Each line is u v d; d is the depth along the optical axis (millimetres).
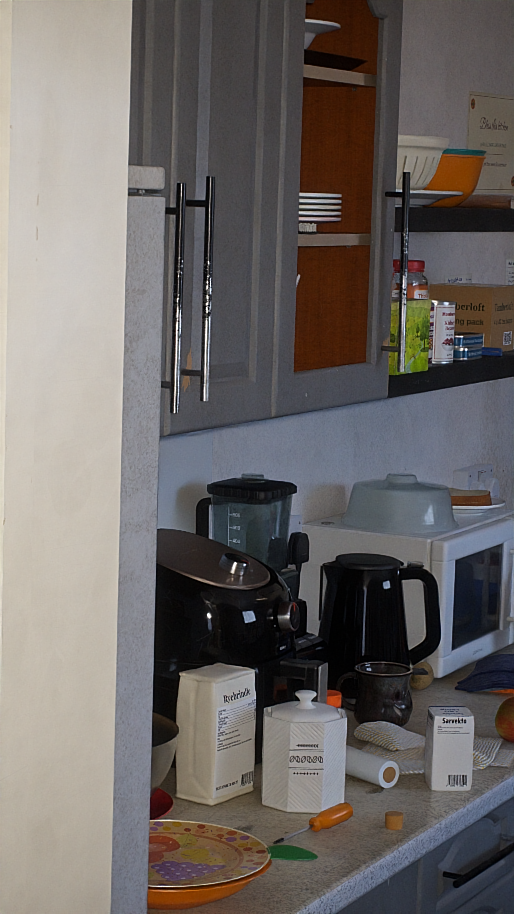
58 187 1342
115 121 1395
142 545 2214
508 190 4586
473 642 3813
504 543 3912
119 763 2211
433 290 4092
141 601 2223
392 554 3704
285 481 3755
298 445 3789
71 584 1396
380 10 3190
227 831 2651
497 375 3969
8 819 1332
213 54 2752
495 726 3318
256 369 2933
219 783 2934
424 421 4289
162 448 3344
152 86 2623
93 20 1361
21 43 1271
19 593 1321
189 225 2733
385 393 3327
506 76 4522
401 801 2986
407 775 3121
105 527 1428
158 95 2637
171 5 2645
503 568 3918
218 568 3148
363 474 4048
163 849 2606
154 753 2765
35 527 1352
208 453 3480
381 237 3263
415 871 2925
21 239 1289
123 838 2232
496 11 4440
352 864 2698
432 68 4171
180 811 2904
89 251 1381
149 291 2182
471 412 4511
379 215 3255
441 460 4387
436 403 4337
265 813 2907
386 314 3304
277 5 2895
